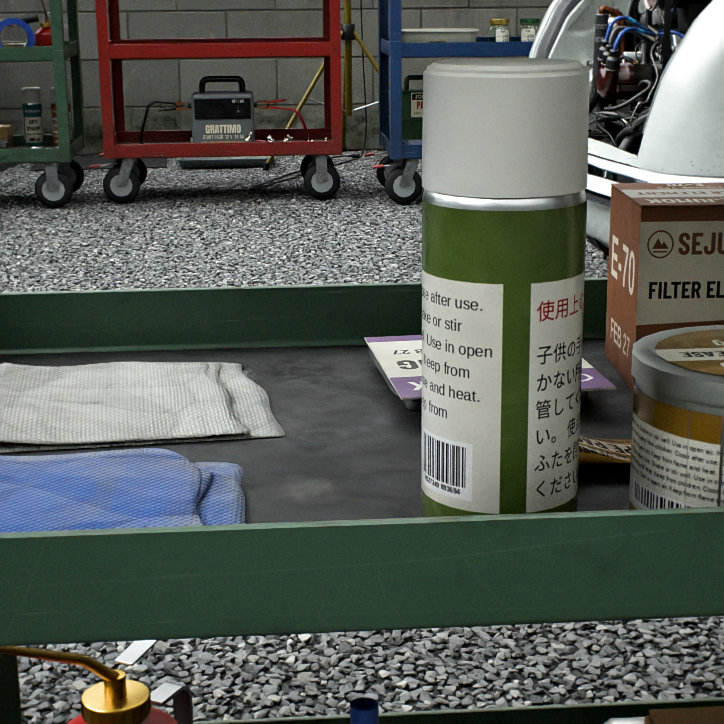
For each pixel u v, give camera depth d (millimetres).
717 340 618
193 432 739
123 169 4564
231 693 1451
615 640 1560
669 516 527
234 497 650
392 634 1571
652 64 2705
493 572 527
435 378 563
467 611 530
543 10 5893
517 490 560
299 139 4965
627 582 532
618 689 1441
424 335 570
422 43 4367
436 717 1006
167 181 5125
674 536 529
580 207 547
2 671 976
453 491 567
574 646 1546
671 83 2148
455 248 542
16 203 4659
